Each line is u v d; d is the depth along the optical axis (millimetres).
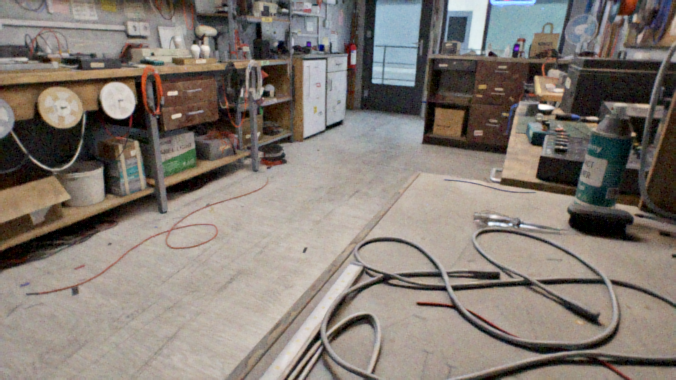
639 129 1129
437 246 538
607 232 598
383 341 365
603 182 637
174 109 2339
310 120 4327
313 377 324
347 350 353
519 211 662
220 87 3642
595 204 651
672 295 452
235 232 2246
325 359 342
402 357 347
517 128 1310
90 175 2092
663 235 570
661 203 669
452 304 415
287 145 4100
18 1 2142
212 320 1550
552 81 2552
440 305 416
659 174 658
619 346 371
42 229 1868
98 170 2128
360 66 6222
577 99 1471
